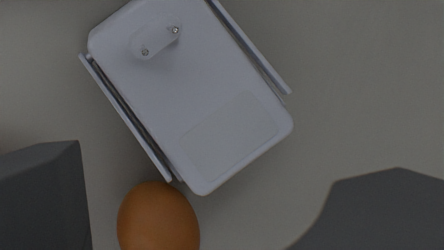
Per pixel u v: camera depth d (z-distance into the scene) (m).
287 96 0.335
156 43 0.270
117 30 0.287
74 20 0.335
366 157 0.336
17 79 0.335
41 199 0.114
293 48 0.335
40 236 0.114
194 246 0.294
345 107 0.336
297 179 0.336
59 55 0.335
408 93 0.336
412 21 0.336
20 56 0.335
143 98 0.289
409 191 0.094
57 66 0.335
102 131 0.335
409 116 0.336
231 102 0.290
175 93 0.289
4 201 0.104
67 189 0.127
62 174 0.123
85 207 0.145
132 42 0.270
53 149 0.130
